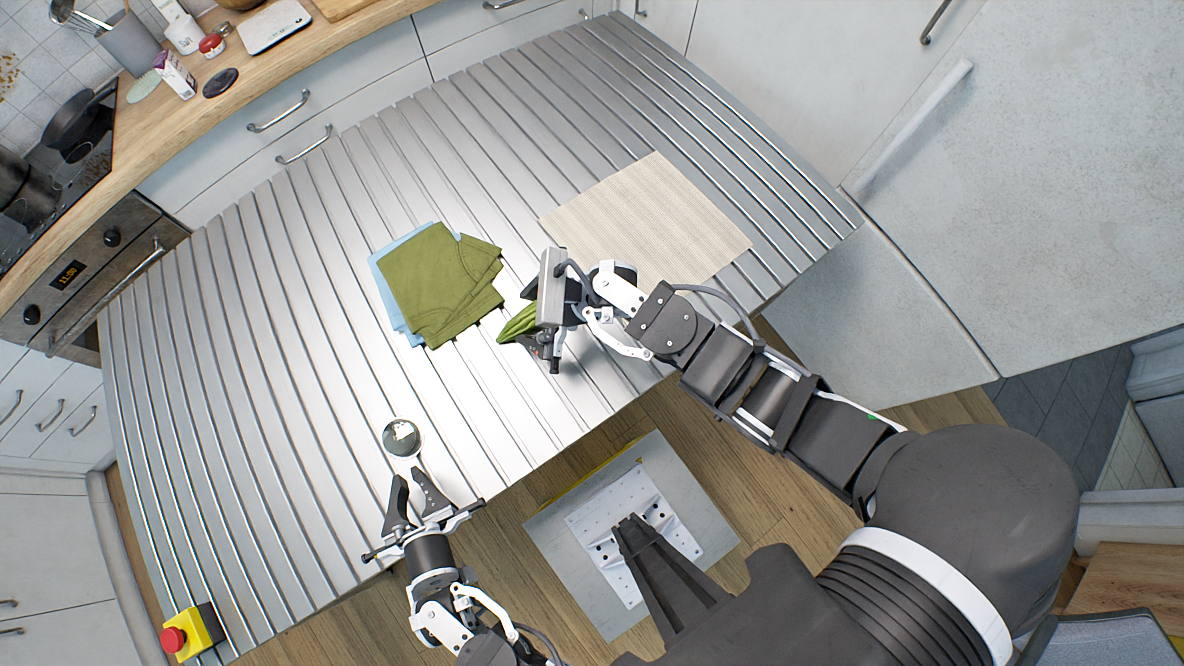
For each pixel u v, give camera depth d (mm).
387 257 637
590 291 424
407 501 545
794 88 841
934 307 781
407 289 623
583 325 643
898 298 862
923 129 592
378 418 581
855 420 258
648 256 667
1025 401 1368
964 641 118
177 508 520
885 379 1042
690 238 679
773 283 658
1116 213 374
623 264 442
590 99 788
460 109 779
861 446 243
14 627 559
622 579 771
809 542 1220
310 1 765
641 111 778
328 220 692
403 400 590
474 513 1249
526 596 1170
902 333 905
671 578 360
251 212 702
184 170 723
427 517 460
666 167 727
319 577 503
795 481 1286
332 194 712
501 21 968
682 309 395
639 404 1368
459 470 561
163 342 612
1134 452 1273
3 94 521
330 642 1092
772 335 1450
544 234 681
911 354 911
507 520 1245
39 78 575
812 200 717
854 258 920
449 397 593
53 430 854
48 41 538
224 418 572
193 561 495
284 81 742
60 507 910
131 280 737
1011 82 419
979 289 659
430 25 860
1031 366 621
